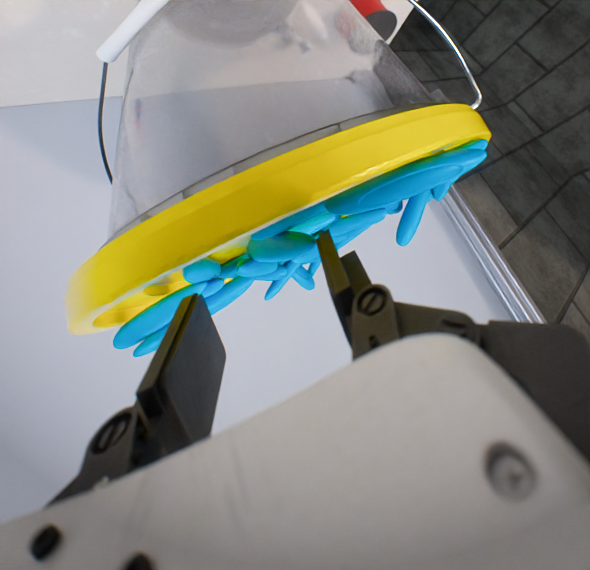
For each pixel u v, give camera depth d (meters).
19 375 0.242
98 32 0.384
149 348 0.145
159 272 0.083
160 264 0.083
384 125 0.108
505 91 1.303
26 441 0.214
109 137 0.438
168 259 0.083
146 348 0.144
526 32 1.206
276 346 0.339
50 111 0.429
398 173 0.115
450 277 0.486
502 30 1.295
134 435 0.054
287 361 0.332
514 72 1.262
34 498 0.191
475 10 1.404
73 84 0.431
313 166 0.093
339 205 0.120
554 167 1.084
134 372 0.278
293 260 0.192
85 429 0.236
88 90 0.453
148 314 0.151
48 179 0.368
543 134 1.173
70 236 0.336
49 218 0.340
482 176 0.878
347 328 0.076
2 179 0.346
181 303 0.096
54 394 0.243
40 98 0.423
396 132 0.107
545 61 1.150
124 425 0.057
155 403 0.063
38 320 0.275
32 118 0.411
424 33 1.510
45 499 0.194
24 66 0.373
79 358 0.268
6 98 0.396
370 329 0.063
